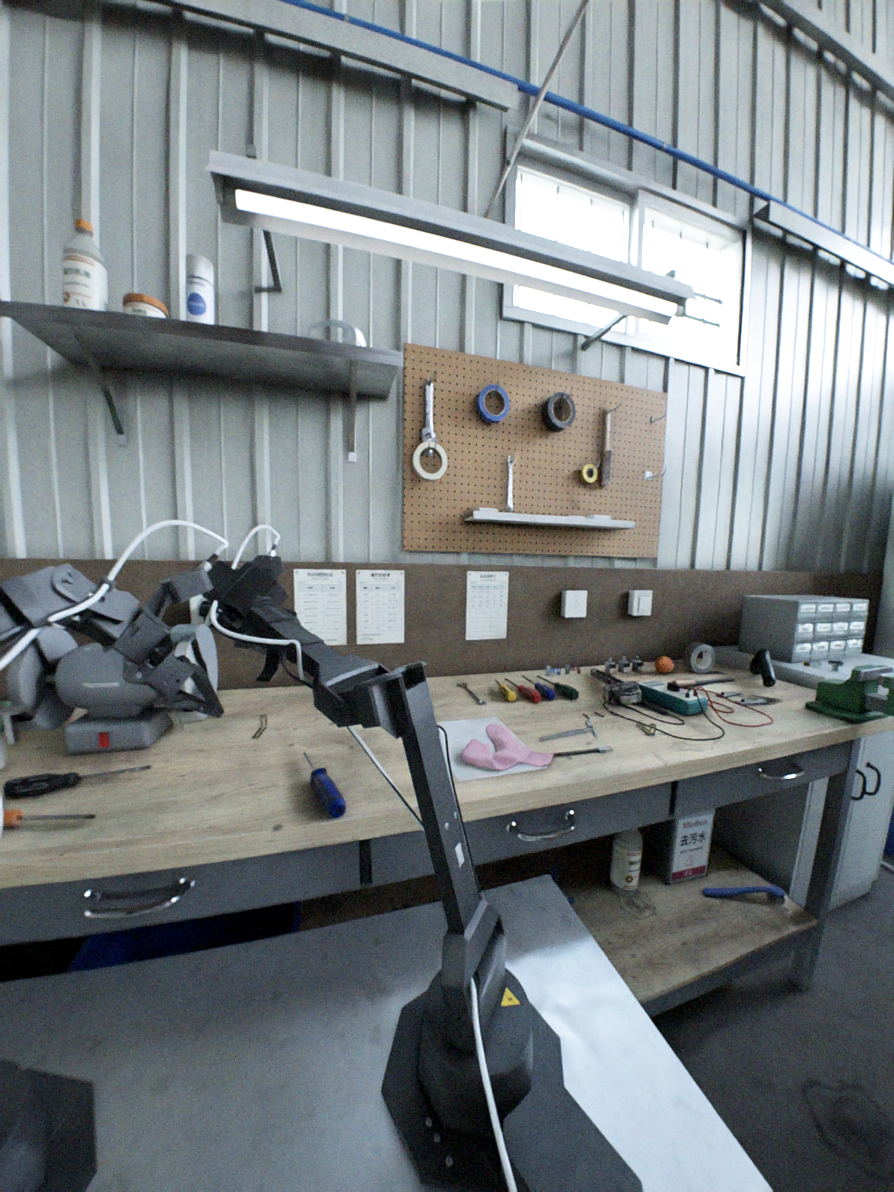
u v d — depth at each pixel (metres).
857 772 1.283
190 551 1.152
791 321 1.743
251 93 1.055
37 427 1.012
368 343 1.235
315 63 1.090
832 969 1.181
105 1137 0.345
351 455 1.255
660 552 1.649
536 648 1.384
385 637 1.221
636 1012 0.485
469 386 1.319
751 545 1.822
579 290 1.036
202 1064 0.416
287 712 0.955
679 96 1.431
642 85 1.396
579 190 1.416
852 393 1.923
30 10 0.880
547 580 1.364
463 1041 0.374
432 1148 0.352
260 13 0.956
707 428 1.648
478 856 0.707
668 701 1.020
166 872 0.555
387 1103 0.388
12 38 0.879
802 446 1.838
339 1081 0.410
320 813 0.578
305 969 0.534
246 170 0.731
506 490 1.402
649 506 1.590
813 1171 0.737
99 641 0.411
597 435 1.482
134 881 0.544
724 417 1.683
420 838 0.669
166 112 1.003
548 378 1.398
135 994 0.483
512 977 0.451
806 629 1.354
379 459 1.288
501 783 0.671
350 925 0.607
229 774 0.672
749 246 1.601
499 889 0.686
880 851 1.442
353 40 1.028
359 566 1.175
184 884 0.555
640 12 1.358
